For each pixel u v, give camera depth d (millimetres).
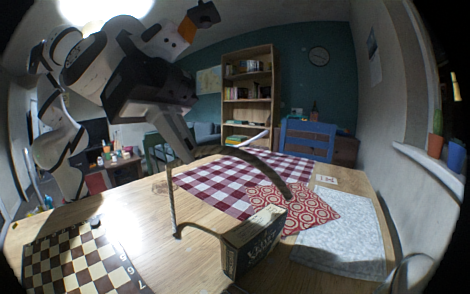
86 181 1715
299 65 1461
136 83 104
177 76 147
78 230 177
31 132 1143
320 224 245
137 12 953
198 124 2480
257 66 1591
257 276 162
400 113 294
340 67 1137
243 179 483
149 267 164
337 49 1076
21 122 652
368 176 659
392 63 274
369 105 747
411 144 245
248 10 1180
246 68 1809
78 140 321
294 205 328
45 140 188
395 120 347
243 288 143
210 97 2546
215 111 2545
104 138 2307
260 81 1841
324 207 298
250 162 156
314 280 133
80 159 1819
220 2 1040
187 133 186
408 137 254
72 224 191
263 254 180
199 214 311
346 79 1136
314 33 1177
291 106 1686
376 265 99
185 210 323
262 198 369
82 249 140
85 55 113
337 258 154
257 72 1574
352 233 195
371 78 627
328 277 129
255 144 2140
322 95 1391
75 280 75
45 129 2166
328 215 267
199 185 443
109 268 132
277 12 1136
